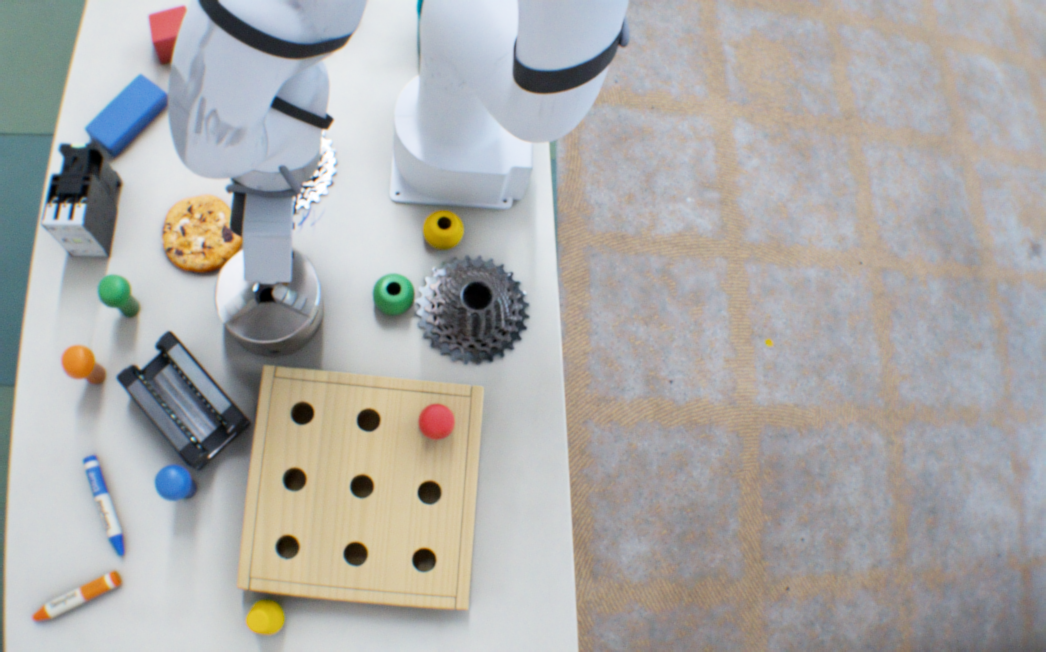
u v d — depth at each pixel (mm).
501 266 832
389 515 713
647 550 1269
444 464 734
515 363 807
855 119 1602
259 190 605
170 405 721
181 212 785
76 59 834
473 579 737
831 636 1268
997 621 1317
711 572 1273
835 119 1592
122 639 667
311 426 726
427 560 729
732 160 1517
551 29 457
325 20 462
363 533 704
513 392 797
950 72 1700
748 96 1572
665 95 1539
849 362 1427
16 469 696
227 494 725
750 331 1414
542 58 488
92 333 748
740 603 1264
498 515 759
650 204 1459
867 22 1699
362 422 759
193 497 719
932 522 1357
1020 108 1711
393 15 911
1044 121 1715
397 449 732
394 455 730
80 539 688
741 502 1317
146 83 814
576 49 484
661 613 1241
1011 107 1705
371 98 873
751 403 1373
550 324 825
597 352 1358
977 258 1549
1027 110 1714
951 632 1299
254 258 611
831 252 1491
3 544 1105
